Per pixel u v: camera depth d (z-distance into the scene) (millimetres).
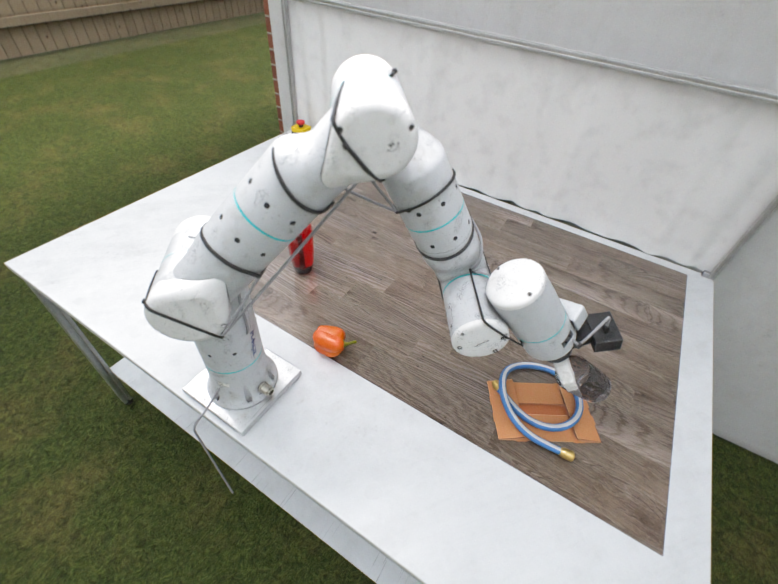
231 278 564
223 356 772
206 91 4487
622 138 1285
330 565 1398
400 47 1503
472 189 1775
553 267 1346
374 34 1521
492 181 1609
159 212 1415
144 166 3234
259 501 1528
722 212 1255
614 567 733
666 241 1395
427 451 865
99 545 1393
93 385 1825
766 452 1779
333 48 1650
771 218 1274
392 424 904
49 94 4129
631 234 1455
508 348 1083
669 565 742
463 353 693
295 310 1128
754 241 1335
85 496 1499
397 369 1010
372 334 1085
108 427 1692
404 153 451
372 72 467
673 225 1351
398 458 849
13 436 1638
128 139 3546
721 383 1697
